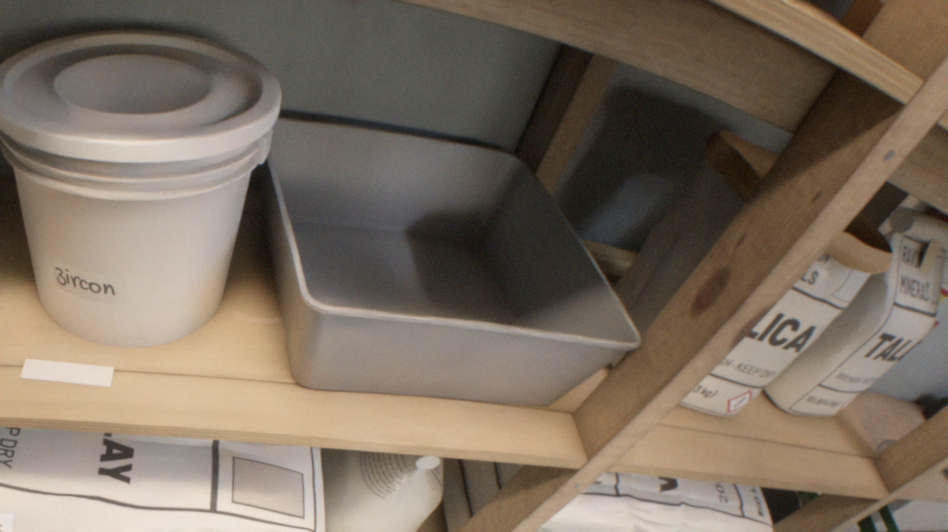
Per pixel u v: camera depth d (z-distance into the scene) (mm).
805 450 525
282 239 551
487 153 608
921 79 148
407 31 541
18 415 559
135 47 505
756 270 303
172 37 502
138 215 455
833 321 450
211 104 435
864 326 412
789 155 255
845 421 551
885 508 900
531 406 560
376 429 545
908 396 777
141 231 470
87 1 563
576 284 521
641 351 444
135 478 767
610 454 508
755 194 293
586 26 248
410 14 523
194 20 572
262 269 664
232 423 551
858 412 761
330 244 688
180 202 449
